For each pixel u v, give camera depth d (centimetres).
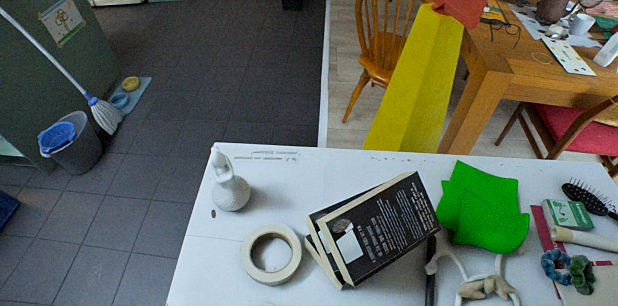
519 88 112.2
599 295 50.0
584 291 47.9
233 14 289.6
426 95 89.9
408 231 45.9
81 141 157.0
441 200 63.6
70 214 149.0
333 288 53.1
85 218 147.9
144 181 164.2
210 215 62.1
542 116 139.5
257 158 71.6
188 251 56.9
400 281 53.7
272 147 73.8
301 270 55.2
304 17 284.2
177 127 190.9
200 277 53.8
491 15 134.6
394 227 45.3
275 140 184.4
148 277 130.3
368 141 123.8
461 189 64.3
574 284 48.4
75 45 178.9
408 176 47.3
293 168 70.0
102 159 173.6
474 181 66.4
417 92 88.0
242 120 194.9
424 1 114.0
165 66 234.4
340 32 266.4
